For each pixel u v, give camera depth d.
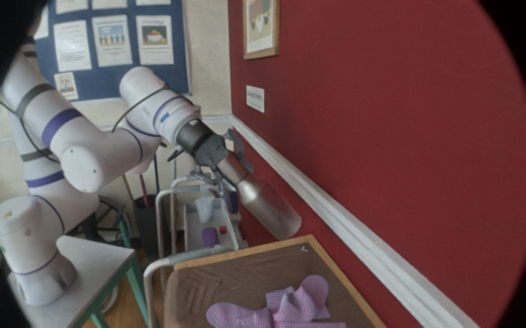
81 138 0.426
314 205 0.688
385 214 0.456
